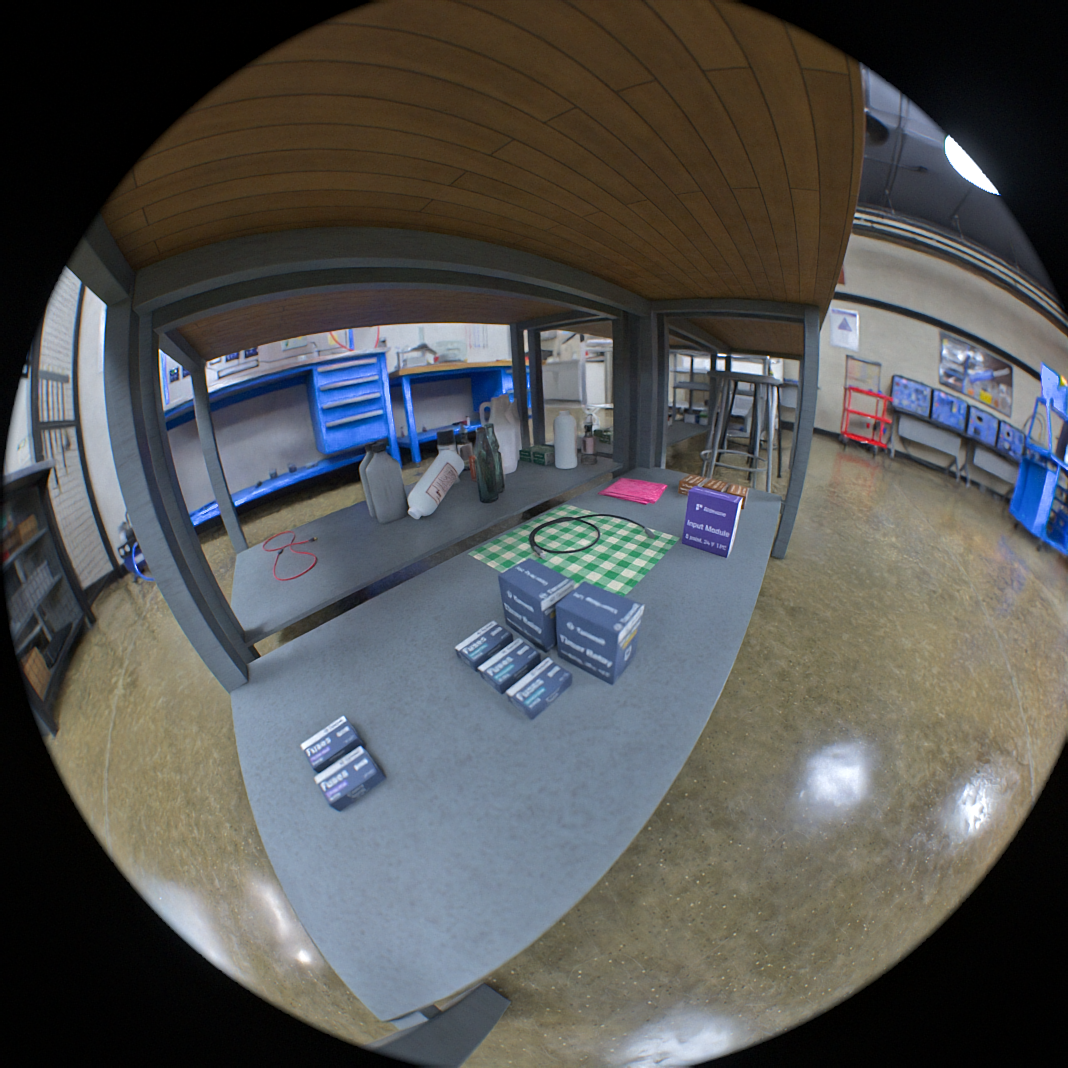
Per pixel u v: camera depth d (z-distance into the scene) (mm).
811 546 1005
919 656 431
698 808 339
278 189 113
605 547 679
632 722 317
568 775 264
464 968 68
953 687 289
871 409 3121
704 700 330
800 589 793
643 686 363
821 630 630
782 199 195
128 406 113
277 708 291
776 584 832
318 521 894
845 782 278
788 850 219
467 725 320
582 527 769
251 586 550
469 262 440
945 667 352
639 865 271
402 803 221
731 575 558
